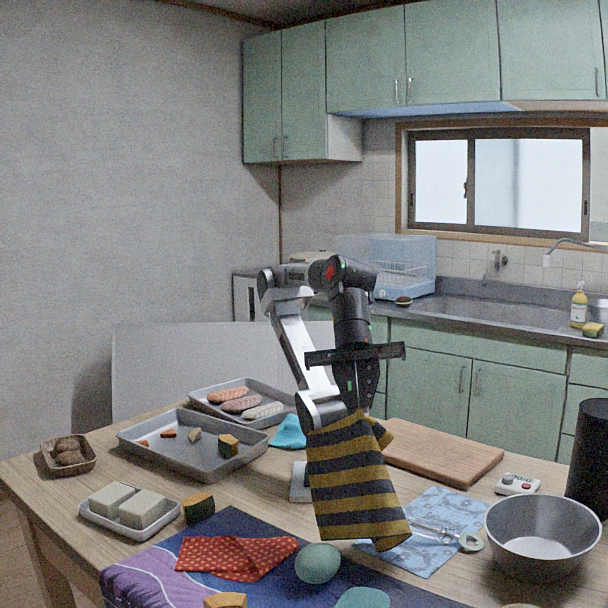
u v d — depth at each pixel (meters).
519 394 2.339
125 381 2.416
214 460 1.123
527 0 2.167
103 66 2.572
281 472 1.082
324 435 0.802
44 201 2.449
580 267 2.594
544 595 0.676
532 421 2.316
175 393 2.416
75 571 0.930
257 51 3.199
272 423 1.301
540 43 2.182
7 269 2.341
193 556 0.798
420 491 0.998
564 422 2.222
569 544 0.772
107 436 1.226
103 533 0.846
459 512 0.915
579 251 2.584
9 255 2.341
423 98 2.601
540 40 2.179
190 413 1.294
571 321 2.290
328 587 0.734
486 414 2.454
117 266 2.831
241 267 3.553
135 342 2.434
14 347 2.411
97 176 2.661
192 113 3.077
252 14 3.229
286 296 1.084
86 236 2.661
